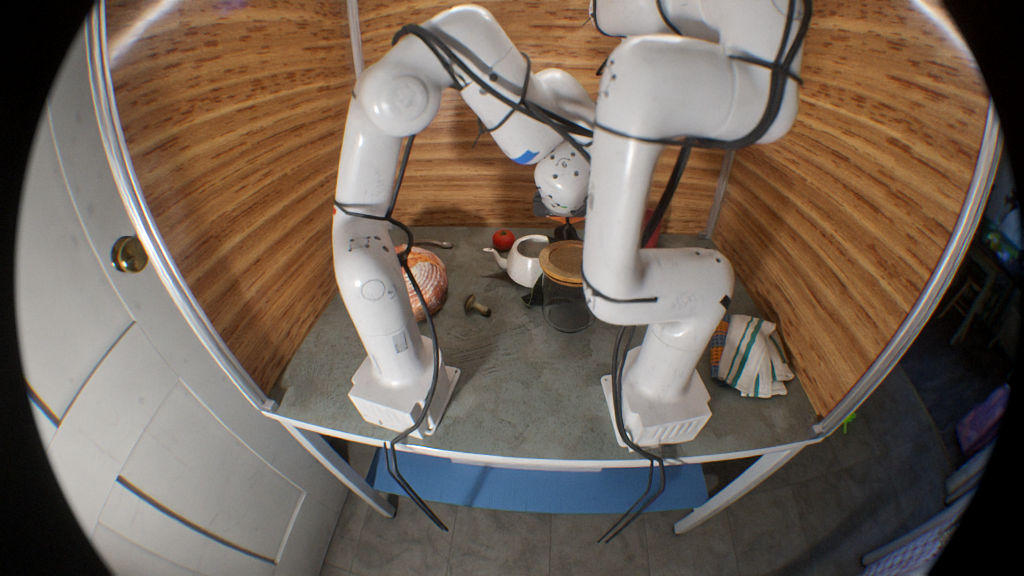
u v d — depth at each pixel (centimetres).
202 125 32.3
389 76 24.7
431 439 44.9
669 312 31.1
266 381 48.8
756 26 16.7
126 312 30.9
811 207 47.4
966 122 12.8
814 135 44.2
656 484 77.6
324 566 71.8
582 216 54.9
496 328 63.6
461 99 75.4
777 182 57.4
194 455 41.4
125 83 17.7
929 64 15.8
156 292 36.5
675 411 39.4
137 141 22.2
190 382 42.8
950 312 139.7
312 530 71.6
